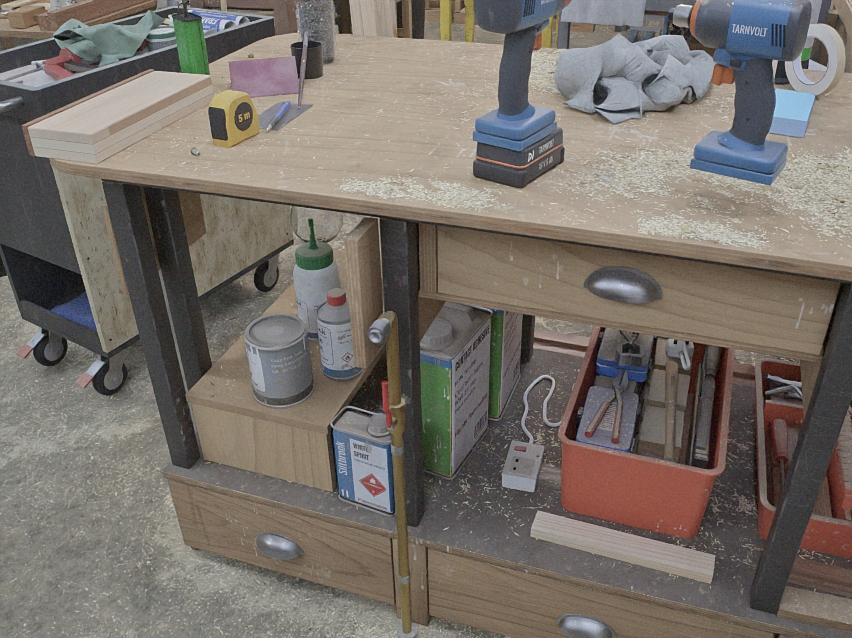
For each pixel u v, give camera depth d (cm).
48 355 218.7
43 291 218.2
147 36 192.6
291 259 272.8
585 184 101.7
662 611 126.3
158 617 151.3
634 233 90.0
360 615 151.4
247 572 160.4
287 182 104.0
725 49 85.9
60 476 184.5
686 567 127.1
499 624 141.6
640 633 130.7
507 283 111.4
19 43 559.0
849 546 128.1
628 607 128.4
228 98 112.8
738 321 102.7
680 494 129.1
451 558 136.4
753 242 87.6
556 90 135.8
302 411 140.3
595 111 124.9
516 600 136.6
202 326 147.5
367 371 150.9
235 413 143.5
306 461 143.8
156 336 134.9
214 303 249.3
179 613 152.0
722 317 103.2
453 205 97.0
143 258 127.8
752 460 150.6
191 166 109.6
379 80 142.9
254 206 230.7
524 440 156.9
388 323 106.7
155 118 121.2
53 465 187.6
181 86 127.3
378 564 144.0
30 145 113.9
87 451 191.8
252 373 139.5
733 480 146.3
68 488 181.1
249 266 236.1
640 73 125.9
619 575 128.6
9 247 205.6
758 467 136.5
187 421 147.8
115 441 194.8
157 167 109.6
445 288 115.3
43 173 176.2
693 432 143.7
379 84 140.8
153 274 131.0
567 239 92.4
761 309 100.8
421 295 117.7
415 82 141.4
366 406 166.7
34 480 183.4
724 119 122.7
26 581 158.5
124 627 149.3
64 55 186.5
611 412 137.8
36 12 314.4
